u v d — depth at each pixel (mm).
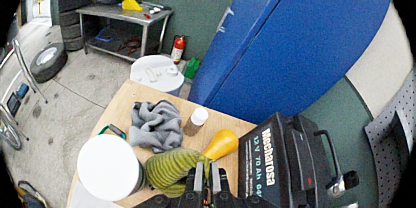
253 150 286
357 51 200
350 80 258
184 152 125
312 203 123
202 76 851
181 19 1503
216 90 445
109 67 1327
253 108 490
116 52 1263
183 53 1919
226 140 286
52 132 573
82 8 737
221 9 1353
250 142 310
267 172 214
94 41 1208
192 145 310
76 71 1049
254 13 279
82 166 61
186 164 111
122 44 1390
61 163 505
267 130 267
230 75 387
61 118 703
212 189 71
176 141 267
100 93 1086
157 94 360
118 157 83
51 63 697
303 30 236
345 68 265
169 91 673
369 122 157
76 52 1180
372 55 148
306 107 445
